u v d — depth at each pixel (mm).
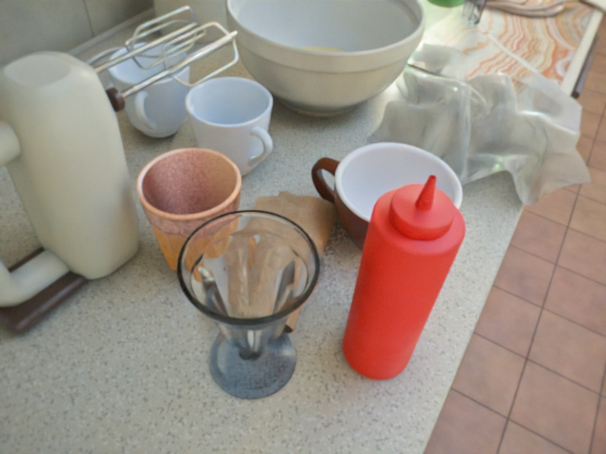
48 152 334
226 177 422
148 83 392
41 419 359
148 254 464
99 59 683
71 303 425
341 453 354
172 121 554
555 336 1476
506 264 1651
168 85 514
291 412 372
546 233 1754
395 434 365
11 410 362
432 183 270
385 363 370
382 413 375
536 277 1621
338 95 546
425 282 296
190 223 375
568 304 1556
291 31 679
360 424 369
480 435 1270
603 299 1576
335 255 474
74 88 331
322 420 369
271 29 664
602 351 1451
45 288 415
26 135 327
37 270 410
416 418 374
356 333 364
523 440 1268
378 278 306
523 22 820
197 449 351
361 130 607
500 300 1553
